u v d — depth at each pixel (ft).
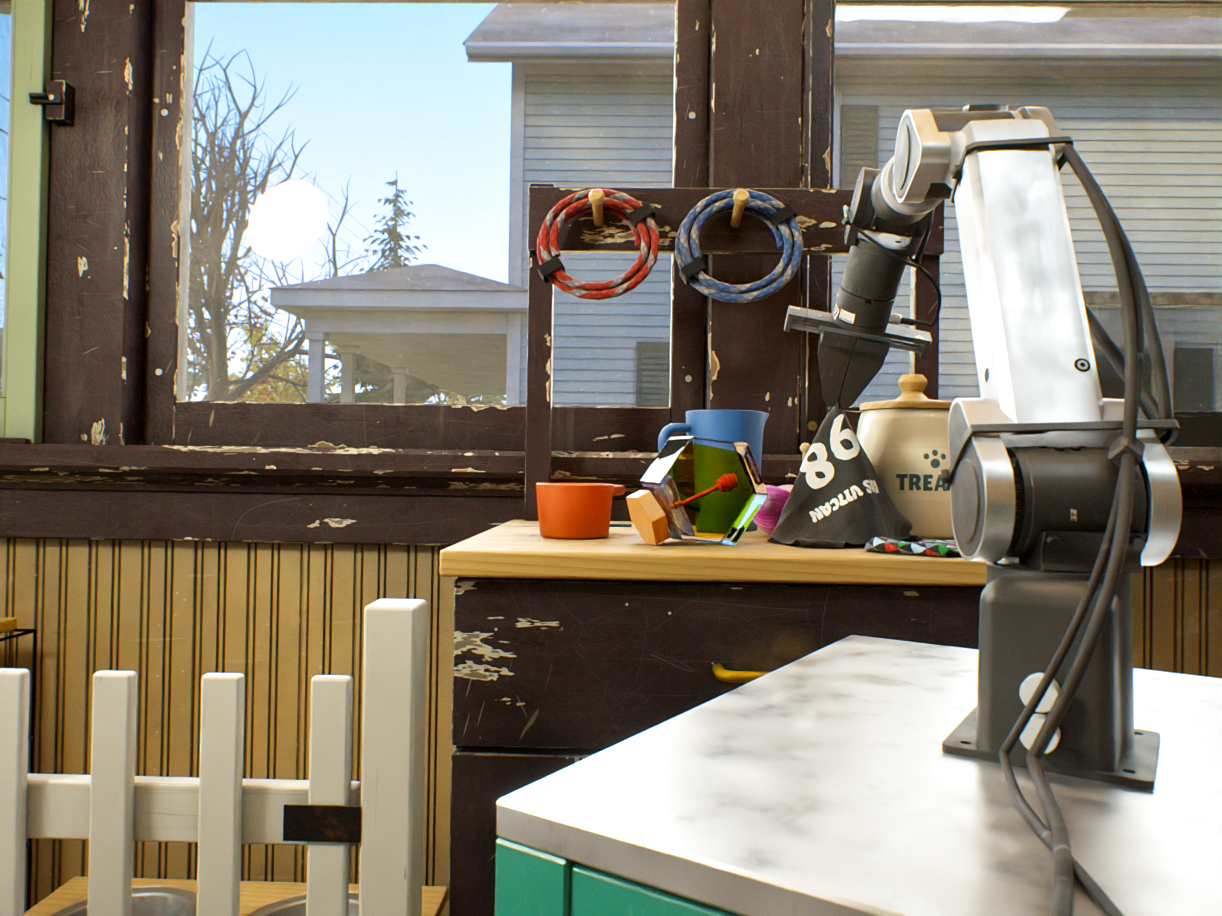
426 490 4.353
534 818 1.156
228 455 4.268
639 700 2.652
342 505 4.388
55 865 4.461
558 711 2.657
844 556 2.623
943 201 3.997
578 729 2.655
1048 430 1.459
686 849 1.045
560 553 2.634
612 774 1.296
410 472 4.252
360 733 4.432
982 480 1.424
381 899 2.377
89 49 4.514
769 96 4.426
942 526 3.272
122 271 4.494
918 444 3.275
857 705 1.698
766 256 4.416
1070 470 1.416
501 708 2.662
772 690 1.803
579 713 2.656
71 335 4.496
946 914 0.901
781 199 4.014
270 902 3.918
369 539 4.383
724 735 1.494
